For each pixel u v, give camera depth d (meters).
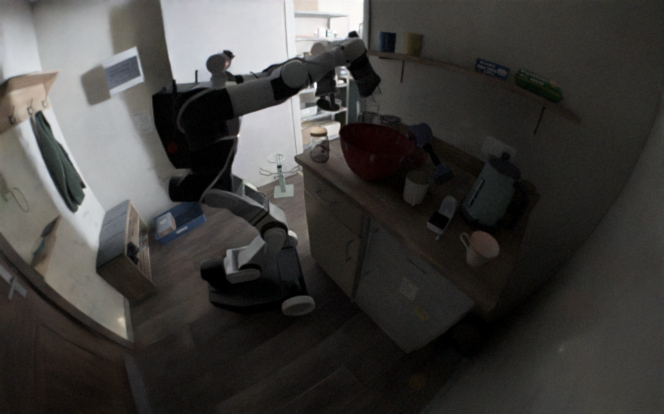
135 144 1.360
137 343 0.962
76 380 0.297
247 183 0.955
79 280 0.704
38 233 0.439
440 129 0.904
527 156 0.612
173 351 0.991
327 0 1.963
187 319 1.179
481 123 0.726
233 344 1.096
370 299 1.085
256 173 2.147
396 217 0.669
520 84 0.442
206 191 0.765
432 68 0.778
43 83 0.434
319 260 1.404
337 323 1.228
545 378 0.267
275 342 1.129
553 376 0.243
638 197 0.181
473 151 0.814
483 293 0.452
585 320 0.258
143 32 0.906
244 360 1.028
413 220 0.657
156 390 0.761
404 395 0.868
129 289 1.160
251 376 0.959
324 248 1.234
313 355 1.077
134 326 1.051
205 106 0.437
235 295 1.184
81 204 0.919
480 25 0.506
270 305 1.198
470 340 0.928
